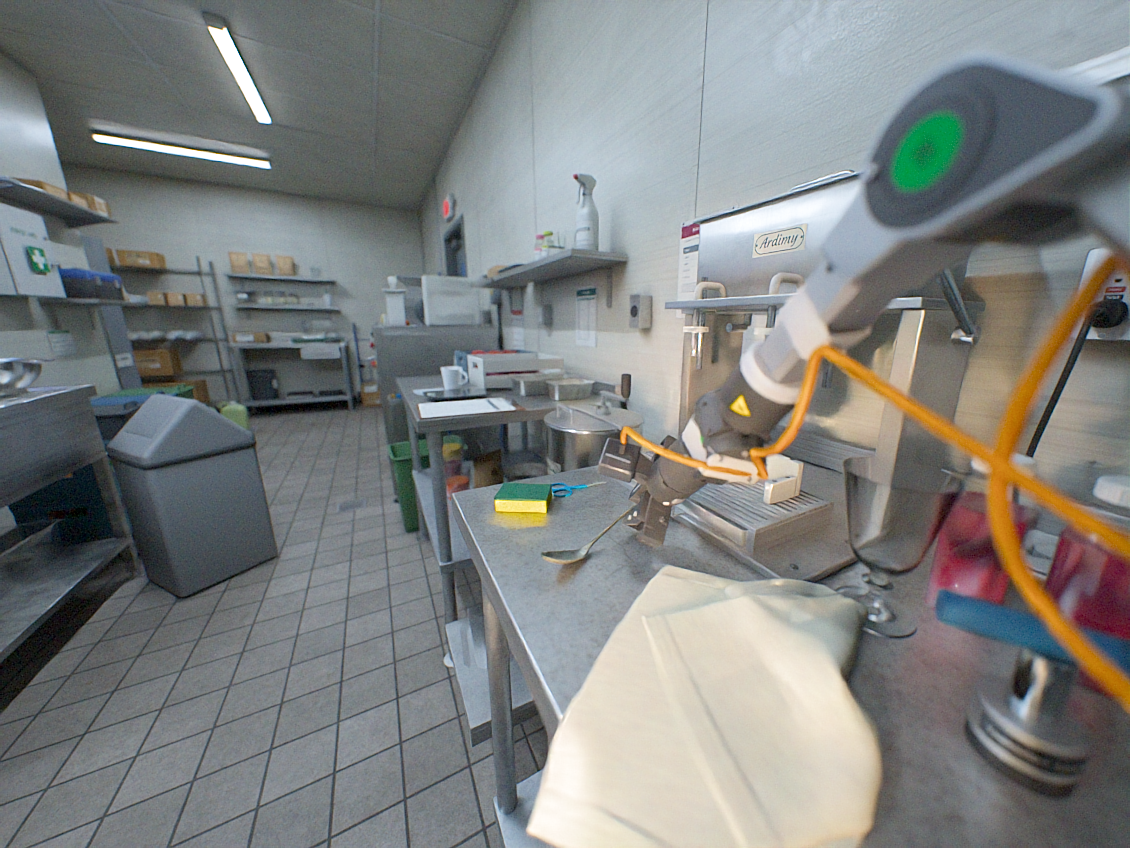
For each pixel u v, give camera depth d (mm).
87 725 1169
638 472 460
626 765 251
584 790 240
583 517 581
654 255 1262
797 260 566
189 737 1138
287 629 1540
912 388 471
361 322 5611
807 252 553
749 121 913
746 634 347
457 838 922
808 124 798
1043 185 138
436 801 992
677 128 1113
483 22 2113
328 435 4150
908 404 202
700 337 706
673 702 291
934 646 353
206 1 1992
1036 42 528
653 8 1143
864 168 187
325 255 5252
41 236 2275
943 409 529
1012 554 171
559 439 1008
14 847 898
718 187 1012
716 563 473
